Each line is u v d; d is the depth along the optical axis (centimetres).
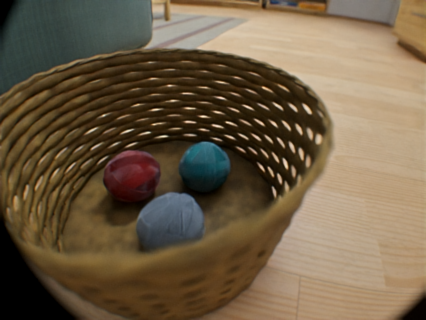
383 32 199.8
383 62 97.8
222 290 13.8
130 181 23.8
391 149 40.7
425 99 64.0
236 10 251.6
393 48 132.3
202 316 17.8
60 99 23.9
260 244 11.8
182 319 16.8
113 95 30.2
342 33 161.7
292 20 204.1
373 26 237.3
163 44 94.7
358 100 58.9
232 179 31.3
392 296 19.1
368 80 73.9
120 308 12.6
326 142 14.2
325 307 18.7
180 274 9.0
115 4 38.2
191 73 33.1
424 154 39.8
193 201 22.2
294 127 23.7
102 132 30.3
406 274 21.0
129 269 7.1
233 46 100.8
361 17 271.0
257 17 204.1
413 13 109.5
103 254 20.9
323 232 25.7
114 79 29.7
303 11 261.4
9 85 23.6
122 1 39.7
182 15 183.1
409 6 122.4
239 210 27.0
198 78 33.3
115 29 39.8
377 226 26.5
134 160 24.9
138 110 33.0
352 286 20.3
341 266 22.2
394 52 121.5
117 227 23.7
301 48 106.4
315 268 22.0
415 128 48.2
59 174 23.7
